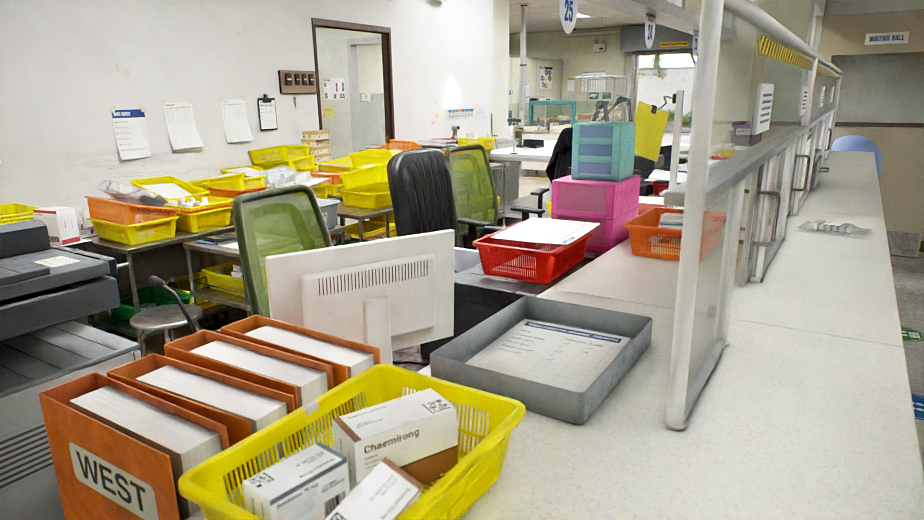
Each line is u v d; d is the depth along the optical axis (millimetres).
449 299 1485
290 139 4947
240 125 4520
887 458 758
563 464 754
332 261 1292
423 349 1670
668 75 22359
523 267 1541
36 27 3342
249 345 964
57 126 3495
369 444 655
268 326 1063
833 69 3325
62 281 1308
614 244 1859
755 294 1371
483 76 7313
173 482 669
